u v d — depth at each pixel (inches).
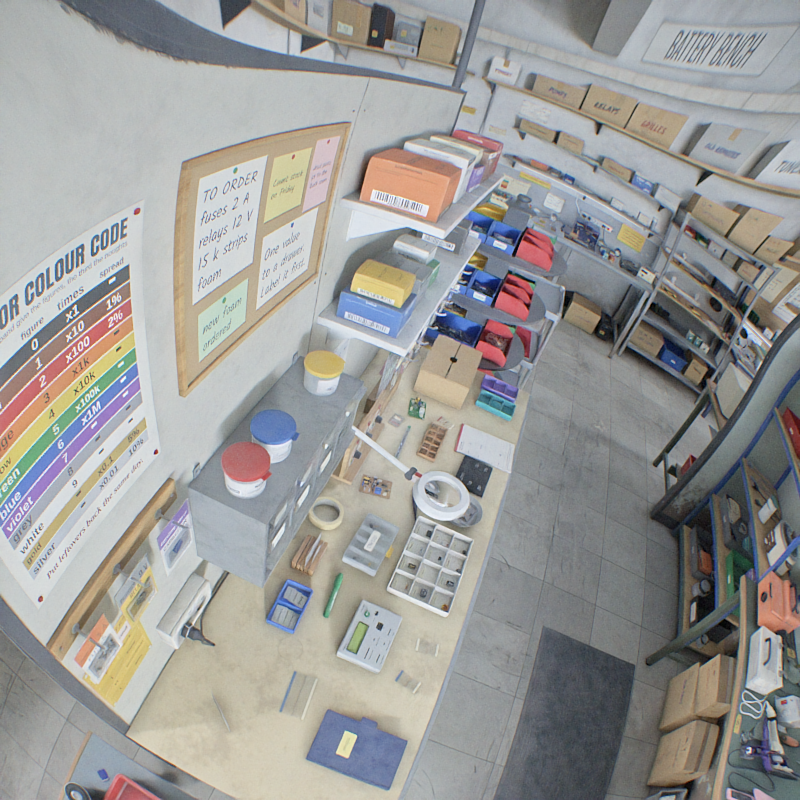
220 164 17.56
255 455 32.84
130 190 13.77
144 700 41.94
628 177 108.74
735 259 106.01
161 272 19.53
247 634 47.63
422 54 99.36
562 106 99.17
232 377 32.66
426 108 35.79
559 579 97.93
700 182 100.99
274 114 18.06
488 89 108.36
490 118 119.94
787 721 46.78
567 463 118.51
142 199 14.90
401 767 42.89
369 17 97.42
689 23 86.86
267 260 27.98
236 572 40.35
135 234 16.07
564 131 111.36
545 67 97.25
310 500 44.06
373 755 42.55
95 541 24.62
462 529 59.97
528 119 113.52
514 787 71.94
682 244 123.67
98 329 17.41
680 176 103.65
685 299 138.69
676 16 86.84
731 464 91.32
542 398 131.79
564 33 92.06
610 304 162.18
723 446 89.58
